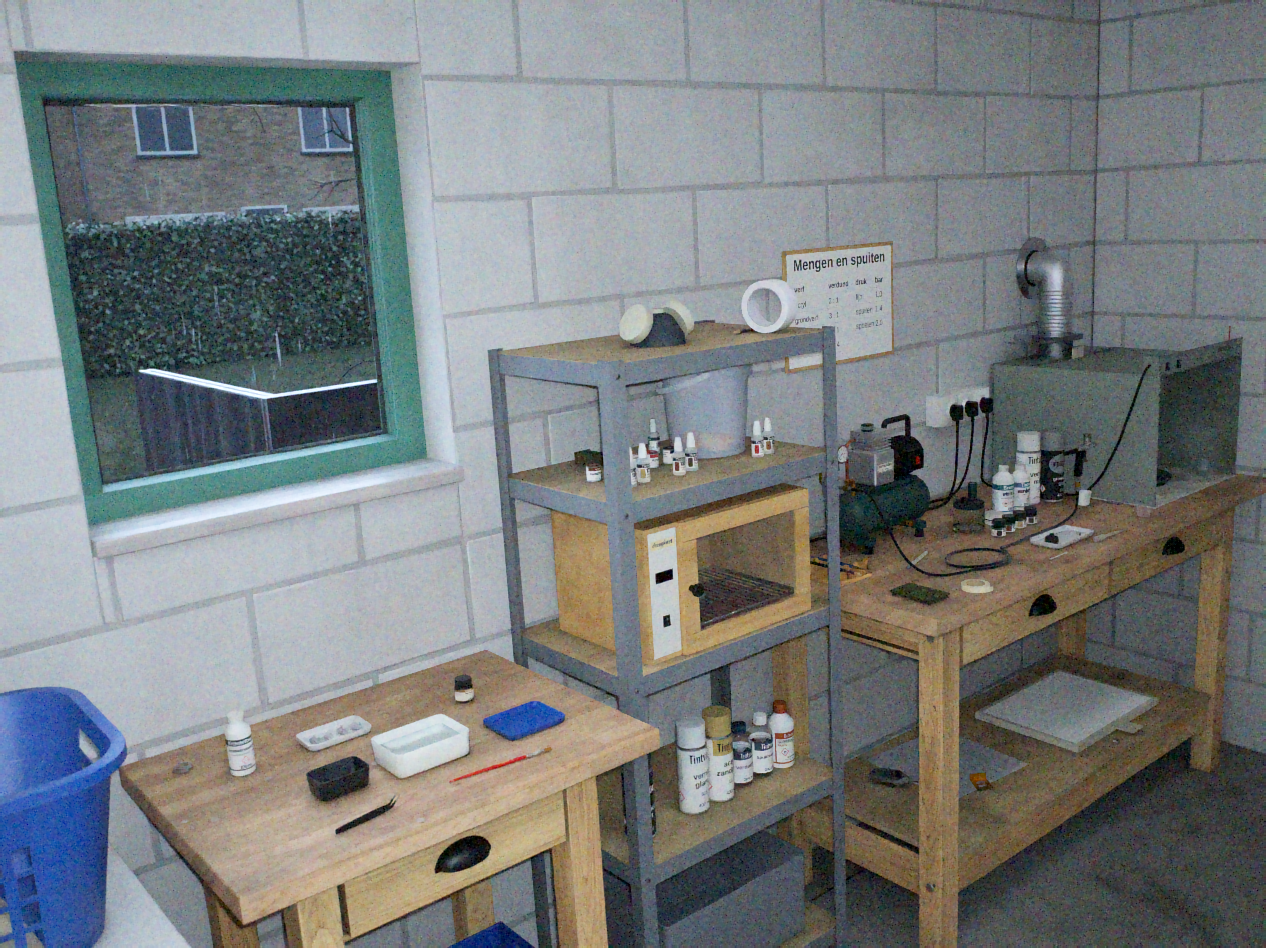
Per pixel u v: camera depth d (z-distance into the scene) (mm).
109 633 1962
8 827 1397
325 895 1721
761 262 2816
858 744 3312
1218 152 3404
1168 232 3562
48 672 1908
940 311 3287
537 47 2341
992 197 3372
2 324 1798
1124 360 3357
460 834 1860
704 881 2882
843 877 2689
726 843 2422
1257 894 2914
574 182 2442
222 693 2102
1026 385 3370
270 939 2227
